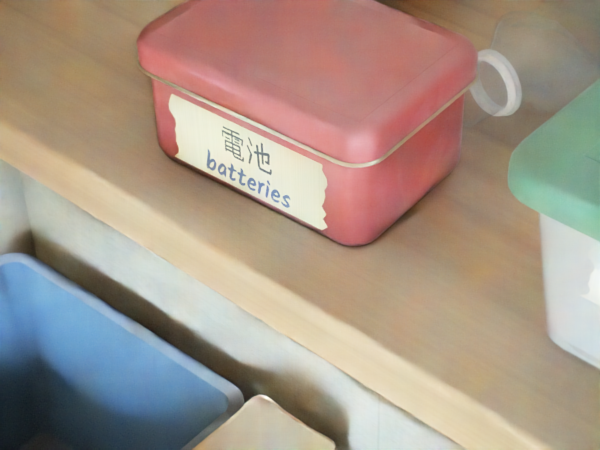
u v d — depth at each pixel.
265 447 1.255
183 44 0.572
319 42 0.571
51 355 1.477
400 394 0.527
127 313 1.440
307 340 0.554
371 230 0.559
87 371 1.437
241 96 0.549
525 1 0.722
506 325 0.529
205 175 0.604
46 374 1.508
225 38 0.575
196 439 1.224
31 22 0.714
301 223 0.576
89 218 1.389
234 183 0.590
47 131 0.637
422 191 0.583
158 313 1.391
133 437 1.437
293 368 1.259
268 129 0.547
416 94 0.541
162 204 0.592
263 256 0.564
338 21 0.584
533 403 0.497
